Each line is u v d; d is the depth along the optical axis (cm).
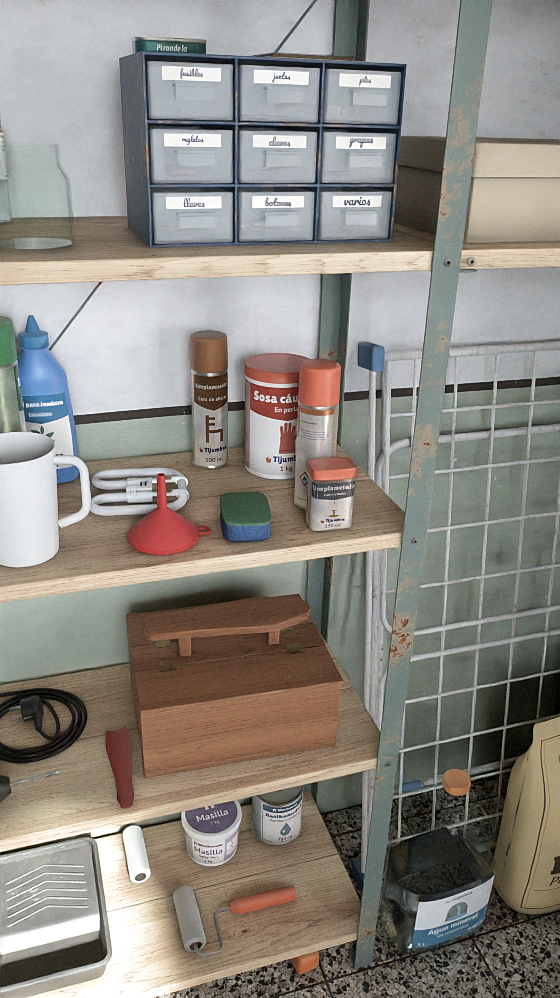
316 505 105.2
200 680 119.8
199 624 122.4
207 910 148.5
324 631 153.8
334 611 157.3
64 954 139.6
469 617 169.3
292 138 86.9
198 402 119.9
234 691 117.7
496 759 193.5
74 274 80.1
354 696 139.1
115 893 151.2
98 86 105.1
